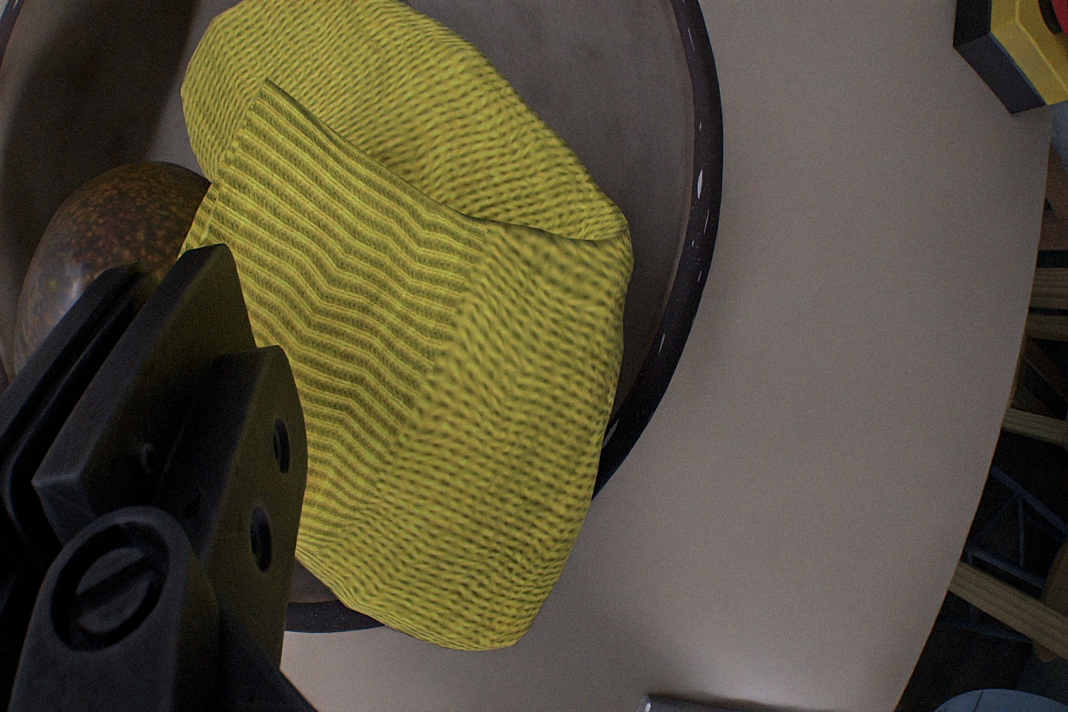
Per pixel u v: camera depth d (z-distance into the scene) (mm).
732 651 255
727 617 252
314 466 85
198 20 169
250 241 75
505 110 102
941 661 1347
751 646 256
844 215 247
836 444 255
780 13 235
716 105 133
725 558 249
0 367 107
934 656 1336
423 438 87
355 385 83
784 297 244
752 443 247
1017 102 253
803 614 261
